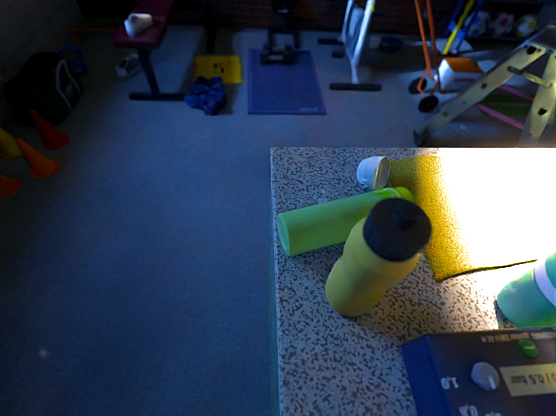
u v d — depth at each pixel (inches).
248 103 84.34
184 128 76.51
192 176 66.86
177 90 86.35
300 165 22.47
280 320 15.49
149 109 80.17
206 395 42.25
